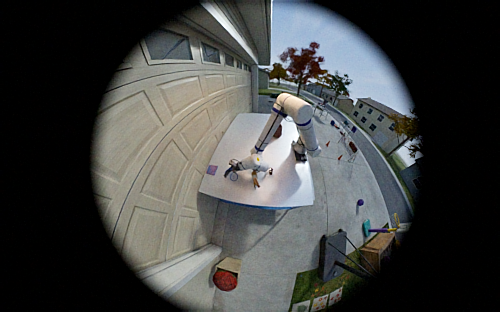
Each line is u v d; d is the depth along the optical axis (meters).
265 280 0.417
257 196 0.782
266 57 1.957
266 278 0.448
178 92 0.332
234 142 1.228
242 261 0.701
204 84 0.576
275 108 0.504
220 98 1.018
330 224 0.960
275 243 0.944
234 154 1.092
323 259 0.448
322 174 1.743
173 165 0.486
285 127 1.479
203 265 0.299
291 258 0.692
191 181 0.743
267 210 1.359
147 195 0.200
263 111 3.782
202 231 0.759
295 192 0.787
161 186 0.339
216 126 1.154
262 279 0.436
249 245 0.932
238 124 1.540
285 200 0.753
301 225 1.107
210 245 0.757
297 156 1.016
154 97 0.162
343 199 1.225
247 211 1.350
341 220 0.923
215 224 1.139
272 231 1.103
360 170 1.651
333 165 1.881
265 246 0.917
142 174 0.184
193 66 0.302
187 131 0.611
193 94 0.506
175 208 0.445
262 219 1.257
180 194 0.548
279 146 1.172
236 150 1.134
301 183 0.842
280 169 0.957
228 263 0.537
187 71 0.286
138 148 0.154
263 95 6.667
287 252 0.792
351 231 0.642
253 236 1.051
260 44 0.884
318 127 3.169
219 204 1.400
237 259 0.706
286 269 0.544
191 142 0.704
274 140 1.246
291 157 1.057
